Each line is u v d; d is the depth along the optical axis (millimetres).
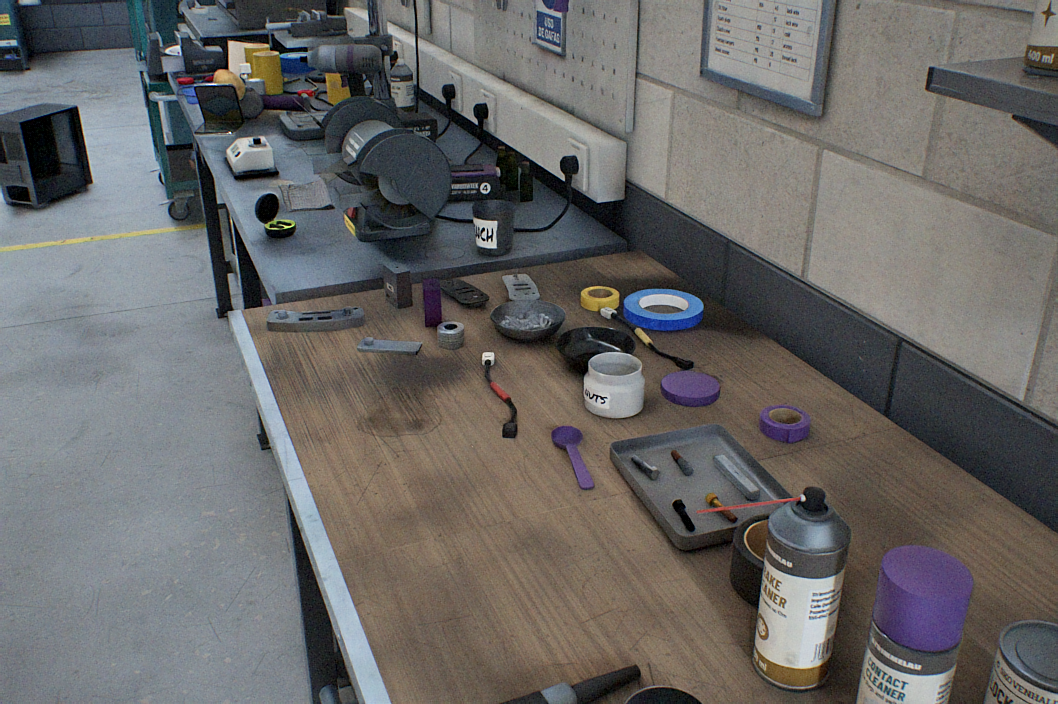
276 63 3051
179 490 2765
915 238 1237
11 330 3704
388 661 913
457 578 1017
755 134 1510
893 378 1321
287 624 2280
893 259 1279
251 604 2342
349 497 1147
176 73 3320
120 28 9092
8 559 2497
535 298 1629
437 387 1385
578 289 1700
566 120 2046
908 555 779
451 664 909
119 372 3400
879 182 1279
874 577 1019
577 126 2000
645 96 1800
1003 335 1135
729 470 1167
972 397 1193
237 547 2535
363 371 1429
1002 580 1015
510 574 1023
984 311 1155
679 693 839
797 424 1257
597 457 1222
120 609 2329
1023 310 1104
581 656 918
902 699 778
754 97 1496
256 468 2863
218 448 2961
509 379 1406
